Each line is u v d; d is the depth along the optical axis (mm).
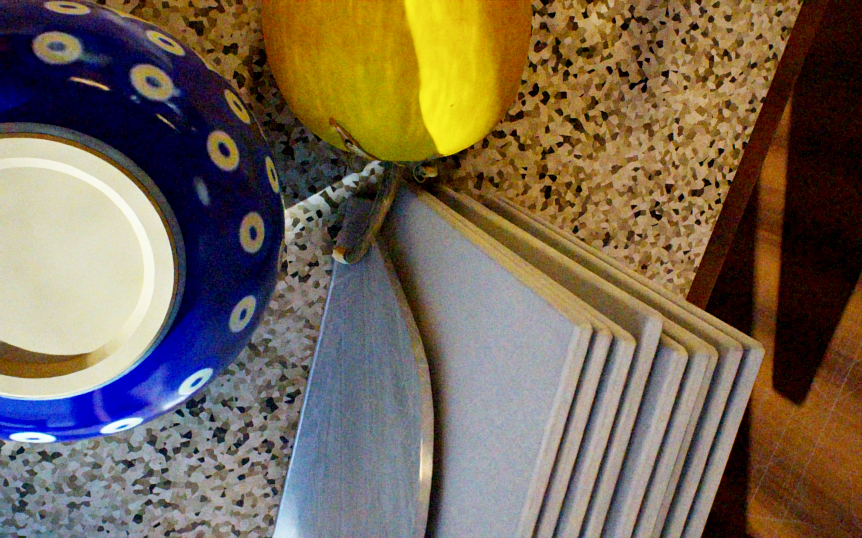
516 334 143
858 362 435
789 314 488
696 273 278
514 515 133
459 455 159
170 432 244
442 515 162
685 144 262
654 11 247
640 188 262
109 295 144
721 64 258
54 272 141
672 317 147
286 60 180
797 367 472
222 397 246
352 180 237
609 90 250
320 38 171
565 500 134
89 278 142
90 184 138
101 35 145
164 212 141
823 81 510
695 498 140
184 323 151
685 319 144
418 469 163
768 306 505
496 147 246
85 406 151
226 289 154
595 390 129
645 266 271
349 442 215
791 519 449
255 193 158
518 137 247
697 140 263
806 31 264
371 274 223
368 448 198
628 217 264
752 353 133
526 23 186
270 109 226
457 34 169
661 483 132
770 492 468
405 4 165
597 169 257
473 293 164
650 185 263
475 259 166
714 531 500
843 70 497
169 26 214
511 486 136
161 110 144
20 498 238
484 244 166
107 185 137
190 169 146
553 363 128
